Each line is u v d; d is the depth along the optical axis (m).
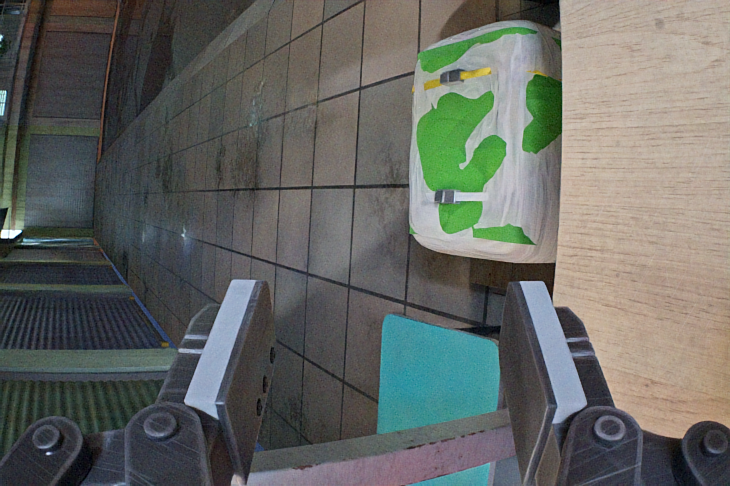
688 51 0.321
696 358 0.320
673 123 0.341
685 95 0.329
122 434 0.081
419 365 1.192
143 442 0.074
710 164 0.314
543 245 0.909
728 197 0.301
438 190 1.038
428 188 1.070
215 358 0.092
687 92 0.327
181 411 0.080
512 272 1.303
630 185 0.378
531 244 0.895
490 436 0.643
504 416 0.686
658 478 0.068
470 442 0.628
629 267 0.378
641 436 0.071
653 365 0.353
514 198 0.879
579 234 0.422
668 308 0.346
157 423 0.076
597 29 0.397
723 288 0.304
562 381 0.084
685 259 0.334
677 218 0.341
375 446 0.584
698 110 0.320
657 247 0.356
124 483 0.073
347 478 0.549
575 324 0.102
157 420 0.076
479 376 1.024
